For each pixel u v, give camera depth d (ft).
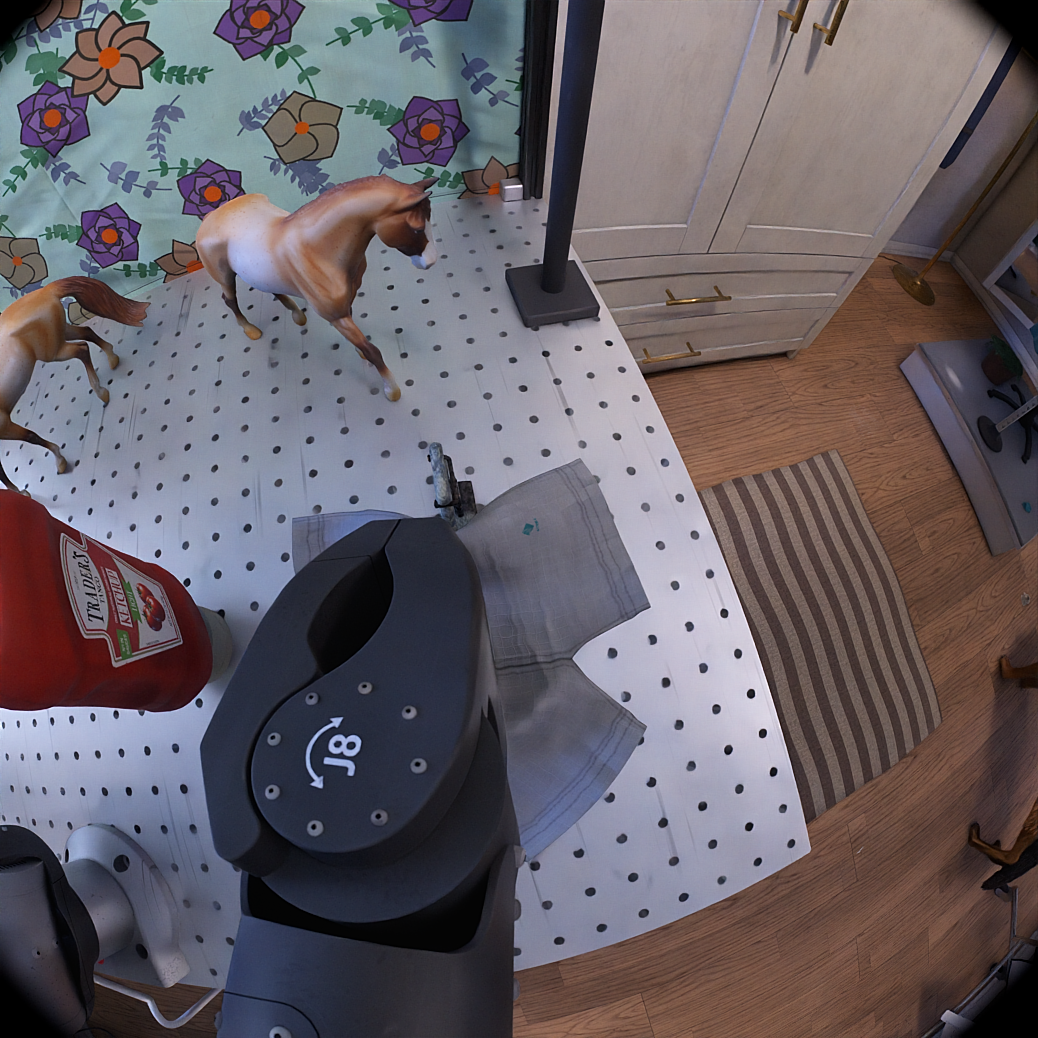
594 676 0.813
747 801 0.723
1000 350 3.625
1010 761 2.753
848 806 2.792
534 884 0.671
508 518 0.788
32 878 0.334
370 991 0.168
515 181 1.264
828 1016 1.967
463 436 1.003
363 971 0.178
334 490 0.932
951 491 3.885
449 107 0.997
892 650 3.251
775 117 1.695
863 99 1.528
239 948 0.192
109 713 0.731
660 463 0.972
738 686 0.806
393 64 0.834
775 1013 2.075
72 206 0.782
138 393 1.023
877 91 1.456
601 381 1.045
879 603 3.408
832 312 3.566
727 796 0.728
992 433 3.524
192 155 0.857
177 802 0.682
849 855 2.625
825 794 2.827
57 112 0.525
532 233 1.243
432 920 0.248
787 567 3.529
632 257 2.615
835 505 3.741
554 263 1.002
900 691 3.113
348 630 0.447
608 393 1.033
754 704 0.792
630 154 1.917
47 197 0.708
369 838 0.226
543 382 1.039
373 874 0.239
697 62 1.426
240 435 0.976
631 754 0.755
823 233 2.581
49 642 0.339
